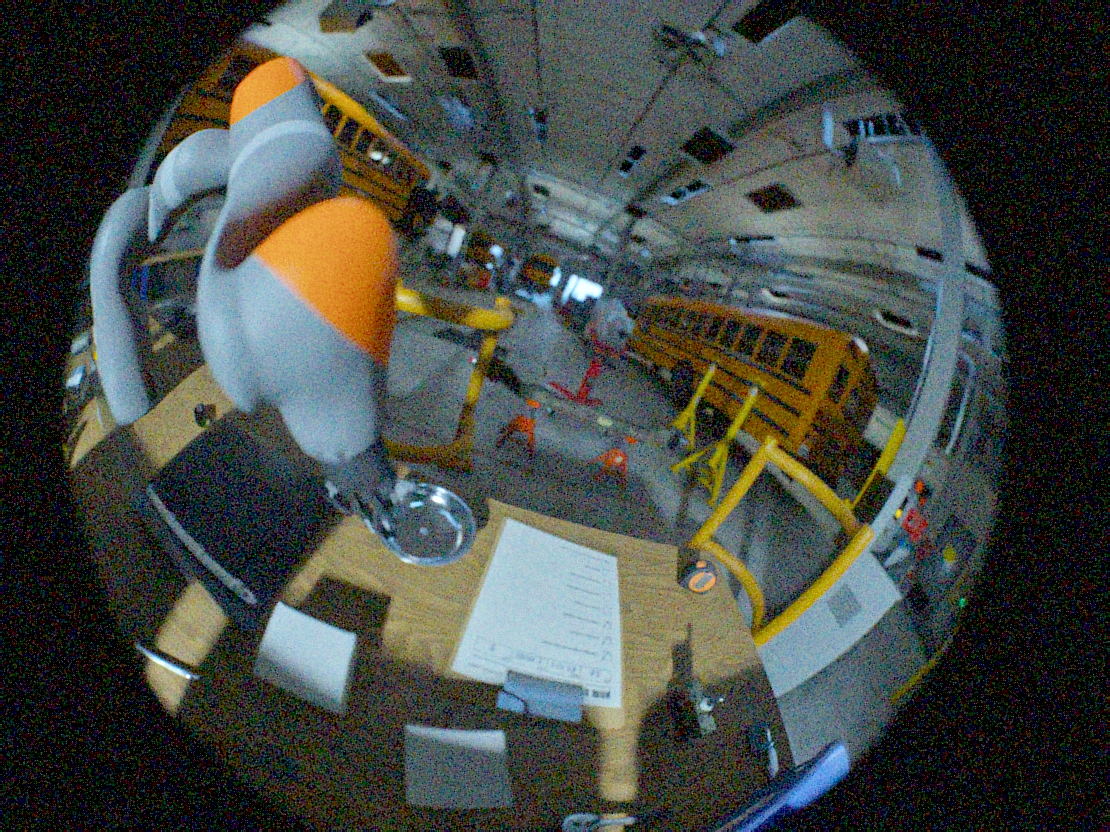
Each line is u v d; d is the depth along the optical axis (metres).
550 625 0.322
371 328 0.171
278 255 0.107
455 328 5.173
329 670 0.141
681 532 2.054
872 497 0.932
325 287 0.128
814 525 3.337
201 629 0.085
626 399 5.298
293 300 0.117
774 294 7.566
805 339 3.185
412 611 0.274
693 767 0.125
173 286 1.802
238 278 0.099
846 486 4.242
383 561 0.317
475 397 1.667
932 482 1.624
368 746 0.105
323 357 0.145
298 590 0.217
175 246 0.872
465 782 0.092
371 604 0.257
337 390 0.170
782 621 0.705
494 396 3.070
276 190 0.125
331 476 0.231
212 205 1.118
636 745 0.171
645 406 5.437
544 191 9.164
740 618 0.400
